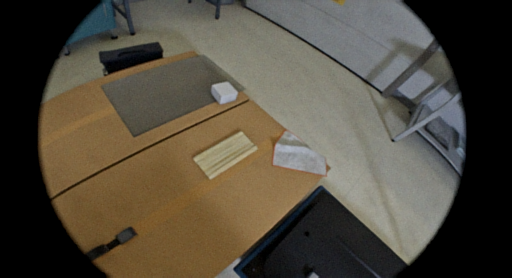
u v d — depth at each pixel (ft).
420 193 4.157
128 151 2.168
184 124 2.560
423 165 4.758
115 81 2.751
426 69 5.200
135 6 6.736
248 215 2.044
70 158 1.942
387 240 3.302
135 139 2.278
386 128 5.295
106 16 4.323
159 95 2.768
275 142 2.702
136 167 2.083
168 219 1.848
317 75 6.098
